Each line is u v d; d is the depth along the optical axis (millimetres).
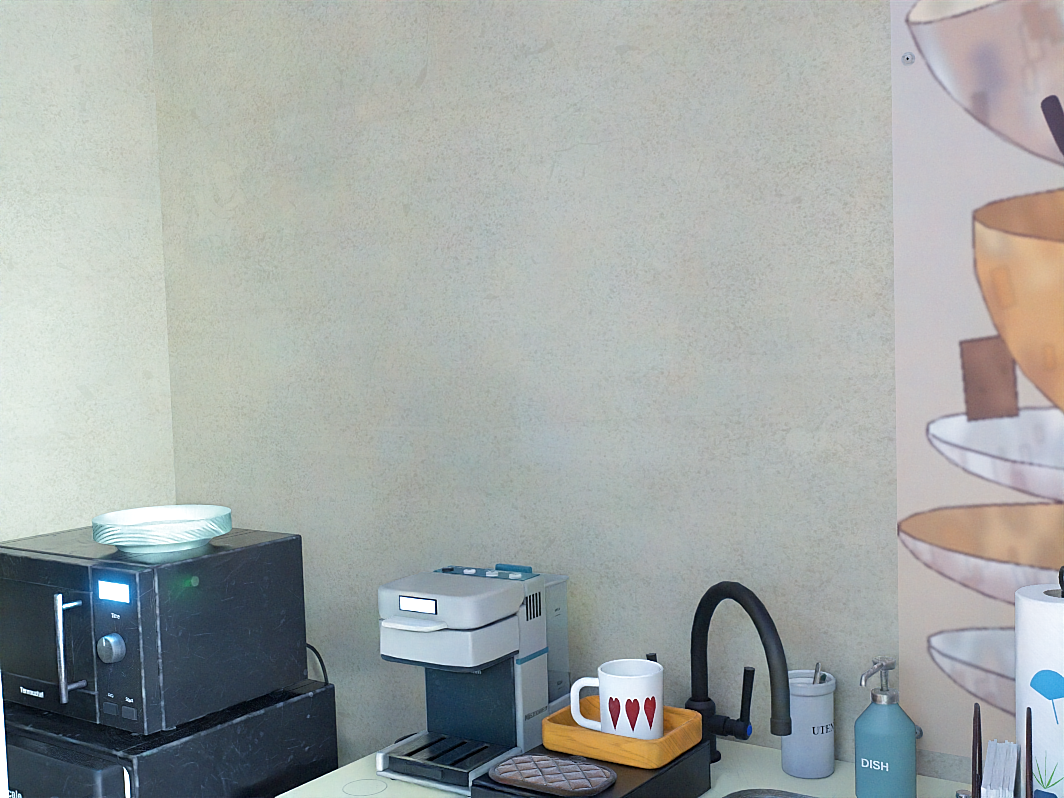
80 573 1902
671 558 1818
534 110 1898
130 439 2355
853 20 1606
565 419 1906
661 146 1778
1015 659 1395
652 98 1781
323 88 2142
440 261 2023
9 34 2141
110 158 2311
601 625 1896
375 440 2133
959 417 1564
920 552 1605
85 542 2082
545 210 1900
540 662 1708
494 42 1931
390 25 2047
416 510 2091
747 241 1713
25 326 2173
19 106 2158
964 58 1529
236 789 1953
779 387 1702
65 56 2231
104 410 2307
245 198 2271
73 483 2255
